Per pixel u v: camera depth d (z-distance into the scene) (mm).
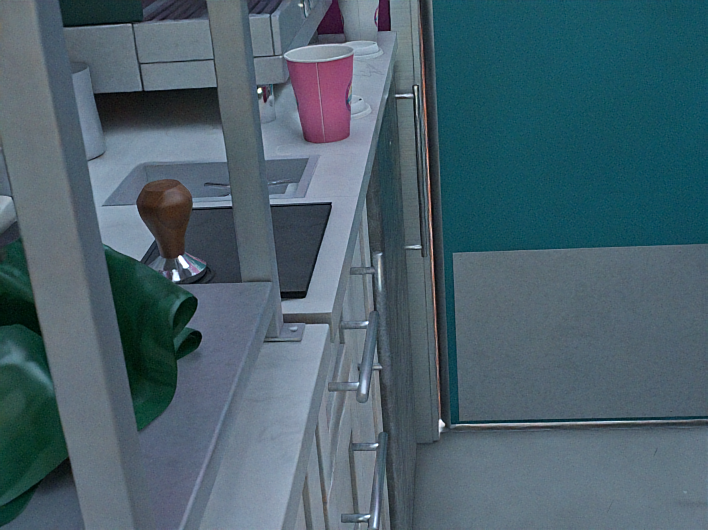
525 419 2317
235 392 666
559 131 2045
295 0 1483
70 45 1380
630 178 2072
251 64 760
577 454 2228
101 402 441
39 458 571
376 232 1526
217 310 771
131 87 1396
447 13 1971
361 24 1831
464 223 2141
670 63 1973
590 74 1995
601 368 2249
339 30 1963
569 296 2186
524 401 2298
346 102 1313
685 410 2274
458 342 2252
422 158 1949
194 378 680
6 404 575
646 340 2213
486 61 2001
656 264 2141
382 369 1258
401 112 2005
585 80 2000
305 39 1567
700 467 2152
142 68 1384
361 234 1400
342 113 1314
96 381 437
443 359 2276
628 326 2203
